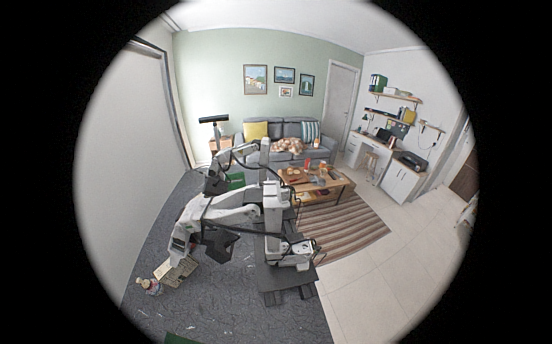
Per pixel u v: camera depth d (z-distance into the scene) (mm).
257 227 410
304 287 260
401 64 1194
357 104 2464
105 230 190
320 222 1399
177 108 1676
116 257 202
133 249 277
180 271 255
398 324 457
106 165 215
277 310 239
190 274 291
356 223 1367
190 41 1182
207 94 1797
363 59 1847
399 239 1120
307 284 271
